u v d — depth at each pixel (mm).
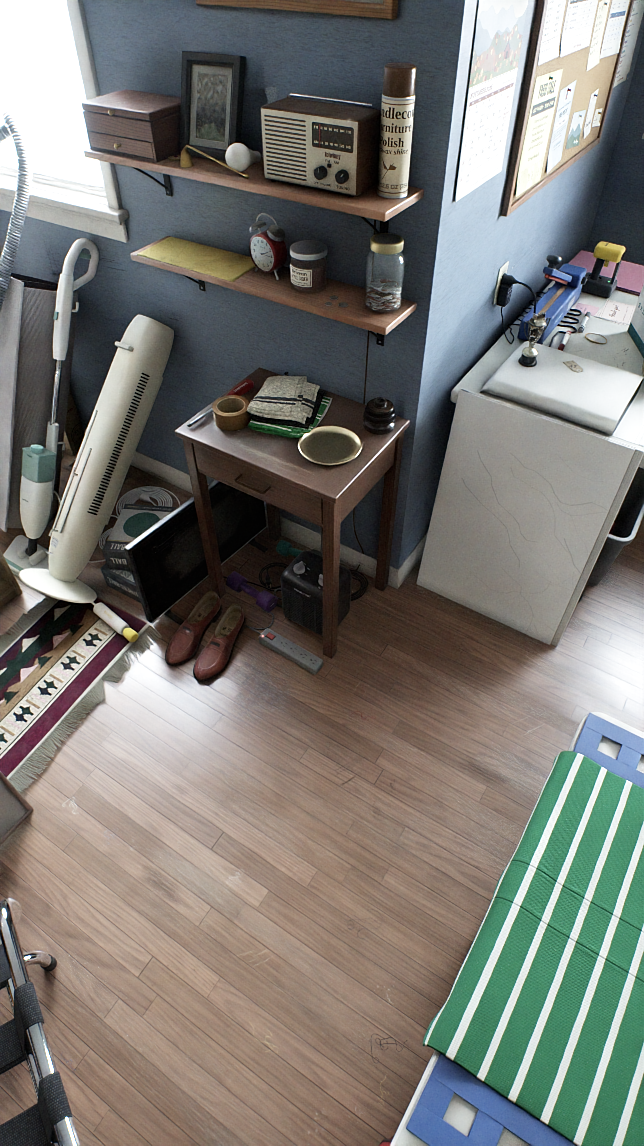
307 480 1670
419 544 2407
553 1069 827
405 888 1684
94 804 1836
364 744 1961
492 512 2045
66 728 1984
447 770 1904
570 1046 844
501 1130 788
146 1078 1407
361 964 1565
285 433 1779
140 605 2323
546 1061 833
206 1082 1404
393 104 1240
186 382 2307
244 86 1493
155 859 1734
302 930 1617
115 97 1581
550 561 2024
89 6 1567
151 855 1741
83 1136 1334
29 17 1707
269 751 1947
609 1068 826
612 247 2222
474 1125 792
